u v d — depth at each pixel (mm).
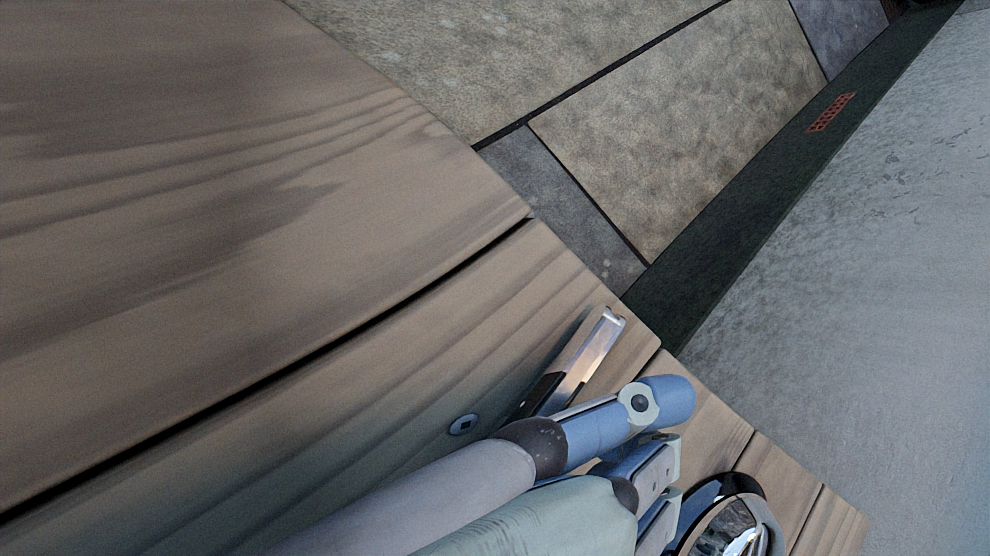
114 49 116
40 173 110
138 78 117
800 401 566
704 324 758
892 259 733
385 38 636
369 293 137
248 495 126
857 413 526
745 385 617
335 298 132
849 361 595
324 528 74
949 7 1849
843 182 986
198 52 121
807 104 1467
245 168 124
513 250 167
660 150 1018
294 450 129
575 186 848
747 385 616
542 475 97
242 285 123
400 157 142
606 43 909
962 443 455
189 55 120
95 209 113
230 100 123
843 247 802
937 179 871
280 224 126
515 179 756
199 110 120
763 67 1310
